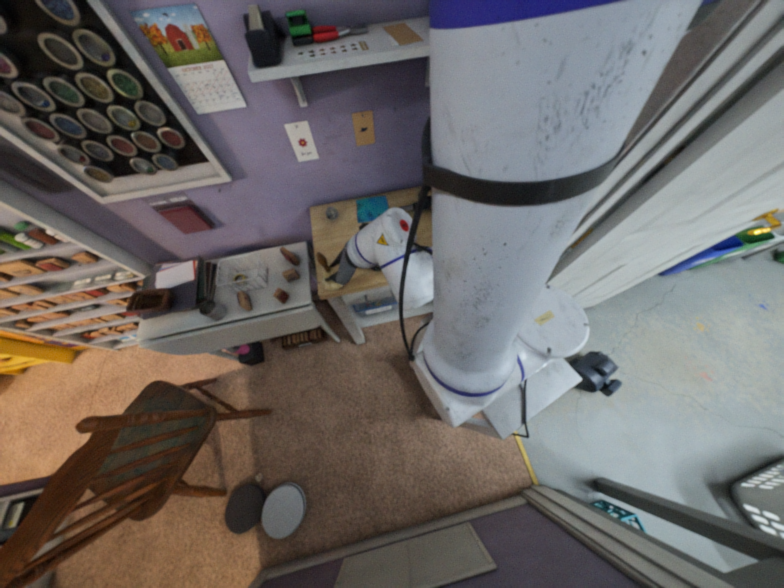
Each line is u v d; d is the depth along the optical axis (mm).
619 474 1309
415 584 849
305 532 1249
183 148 755
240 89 670
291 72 533
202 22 550
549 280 935
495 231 162
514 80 103
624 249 832
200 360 1676
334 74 687
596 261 869
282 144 820
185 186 849
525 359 459
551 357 455
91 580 1199
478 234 170
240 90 672
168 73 612
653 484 1285
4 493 1134
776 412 1412
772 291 1750
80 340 1523
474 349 301
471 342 289
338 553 1163
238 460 1402
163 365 1670
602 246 753
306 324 1166
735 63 359
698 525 855
